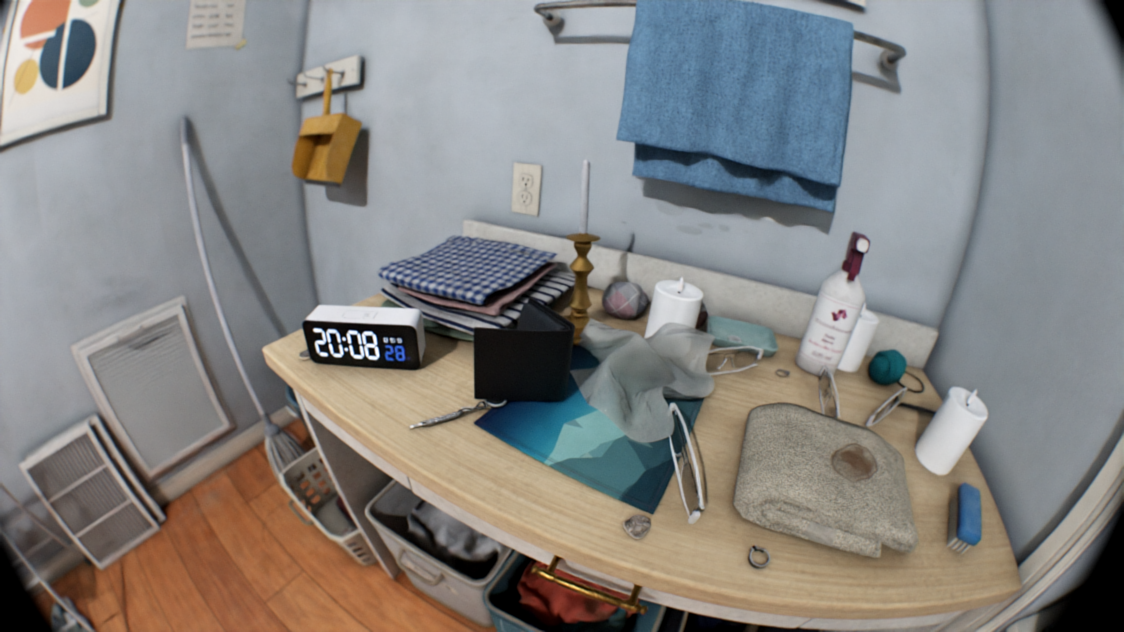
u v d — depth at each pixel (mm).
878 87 432
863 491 234
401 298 567
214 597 490
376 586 764
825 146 433
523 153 786
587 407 425
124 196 569
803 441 300
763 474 280
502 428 381
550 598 576
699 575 222
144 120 566
